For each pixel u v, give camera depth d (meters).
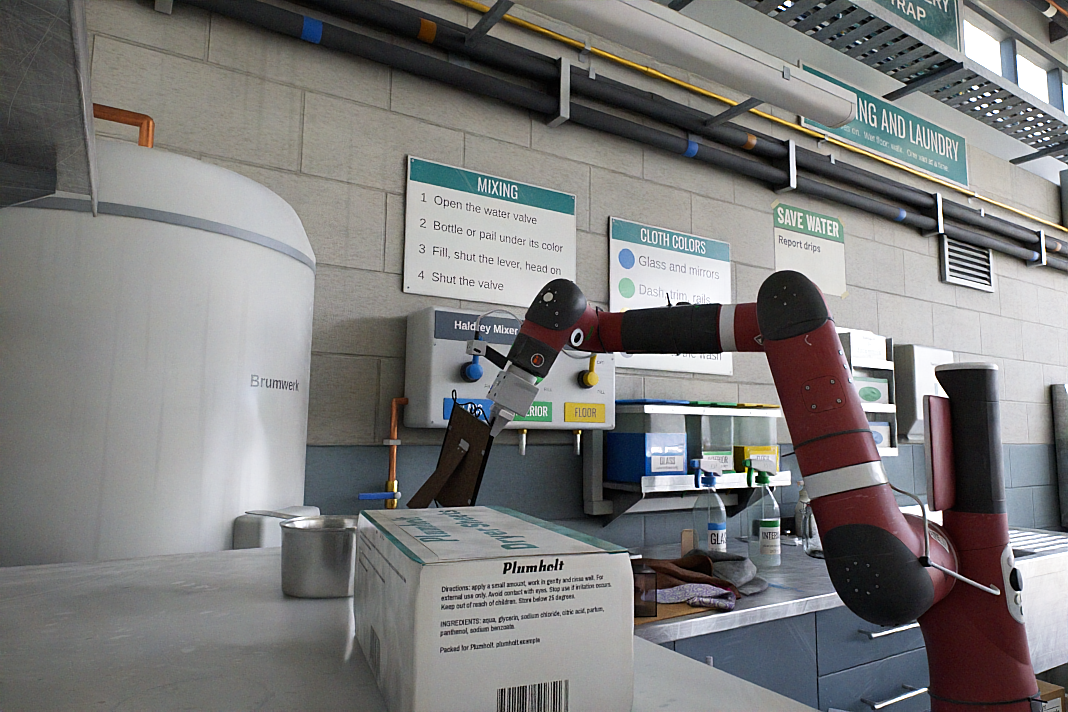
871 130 2.713
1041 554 1.941
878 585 0.861
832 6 2.296
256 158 1.460
